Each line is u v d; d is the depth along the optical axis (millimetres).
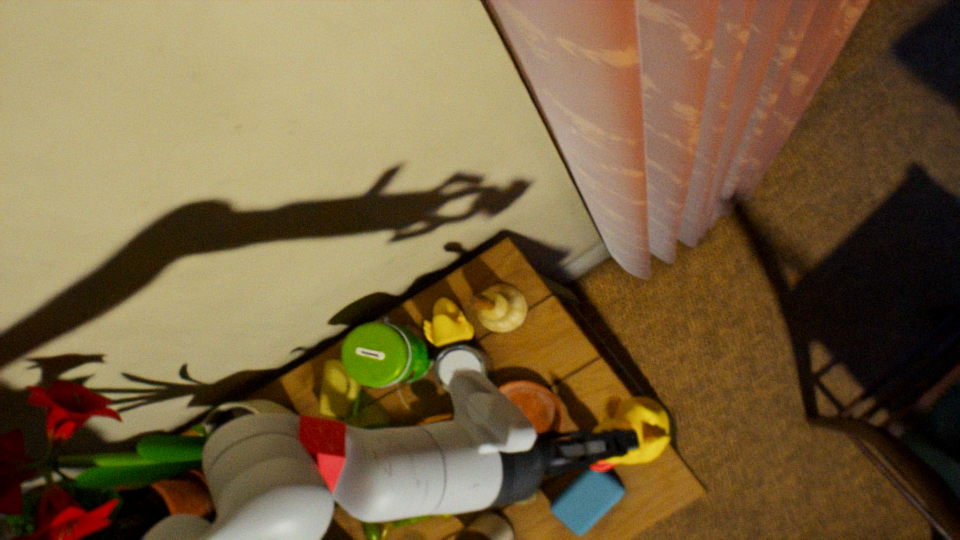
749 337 1438
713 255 1560
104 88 392
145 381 819
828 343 1363
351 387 953
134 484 742
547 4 331
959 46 1535
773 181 1583
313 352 1081
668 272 1584
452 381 472
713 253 1562
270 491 330
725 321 1476
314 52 468
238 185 554
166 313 684
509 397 889
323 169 605
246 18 409
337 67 495
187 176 507
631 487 777
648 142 698
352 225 736
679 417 1413
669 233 1140
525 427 411
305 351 1053
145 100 419
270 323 864
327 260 782
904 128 1507
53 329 591
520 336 930
